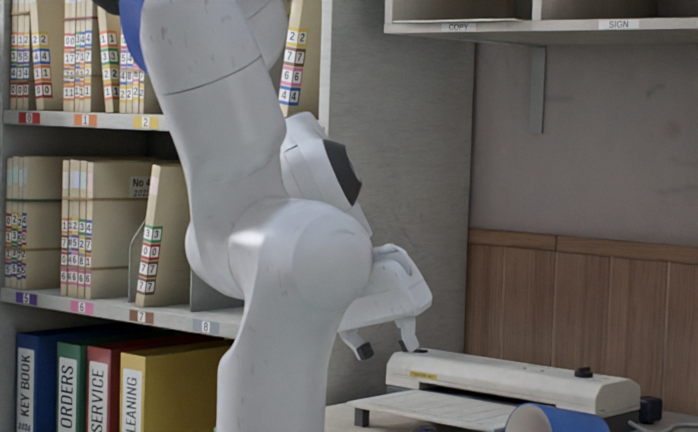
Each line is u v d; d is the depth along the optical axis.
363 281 1.502
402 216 2.453
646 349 2.385
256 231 1.517
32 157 2.787
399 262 1.888
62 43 2.791
